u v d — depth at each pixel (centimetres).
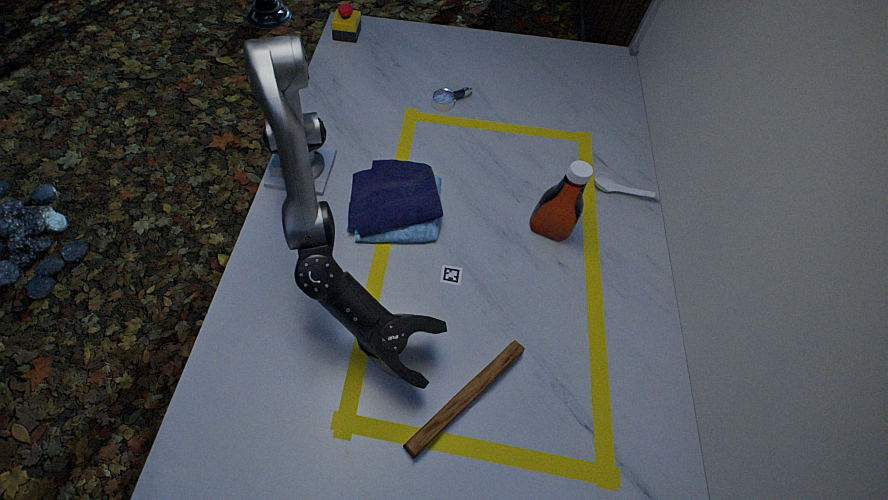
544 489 72.7
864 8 58.6
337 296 68.9
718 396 73.9
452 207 101.0
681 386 81.4
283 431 76.6
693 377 81.1
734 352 71.9
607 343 85.3
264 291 89.8
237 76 240.7
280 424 77.1
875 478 48.2
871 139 54.8
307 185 64.2
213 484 72.4
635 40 127.4
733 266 75.3
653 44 119.4
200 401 78.9
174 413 77.8
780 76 71.6
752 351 68.2
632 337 86.0
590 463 74.7
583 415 78.6
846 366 53.4
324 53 127.9
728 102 83.7
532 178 105.6
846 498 50.9
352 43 130.4
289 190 64.5
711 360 77.0
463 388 78.5
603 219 99.9
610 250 95.8
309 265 67.2
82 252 181.8
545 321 87.4
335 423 77.3
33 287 173.3
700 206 87.2
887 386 48.5
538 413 78.6
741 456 67.1
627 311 88.7
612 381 81.7
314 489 72.2
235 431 76.5
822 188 60.6
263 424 77.1
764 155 72.3
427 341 85.0
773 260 67.0
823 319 57.3
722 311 76.3
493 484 72.9
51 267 175.6
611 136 112.9
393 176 100.3
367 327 70.4
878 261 51.6
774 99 72.1
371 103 117.8
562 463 74.6
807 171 63.5
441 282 91.4
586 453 75.5
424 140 111.3
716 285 78.8
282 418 77.6
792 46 70.1
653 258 95.0
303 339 84.9
